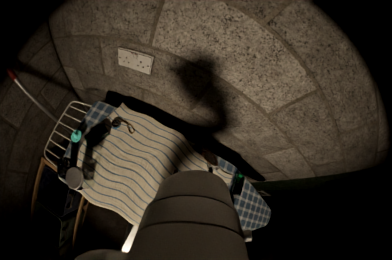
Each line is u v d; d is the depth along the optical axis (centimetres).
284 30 10.7
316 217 165.0
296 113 30.5
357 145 18.1
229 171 60.1
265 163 71.0
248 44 19.1
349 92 9.8
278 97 29.5
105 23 16.4
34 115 30.7
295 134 38.8
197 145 52.8
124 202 43.0
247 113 42.4
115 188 42.6
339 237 90.6
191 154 54.4
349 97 10.9
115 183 42.8
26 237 27.4
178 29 20.3
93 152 41.1
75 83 49.3
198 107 49.9
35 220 40.3
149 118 50.4
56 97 43.3
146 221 6.9
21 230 23.7
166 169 50.2
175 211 6.6
